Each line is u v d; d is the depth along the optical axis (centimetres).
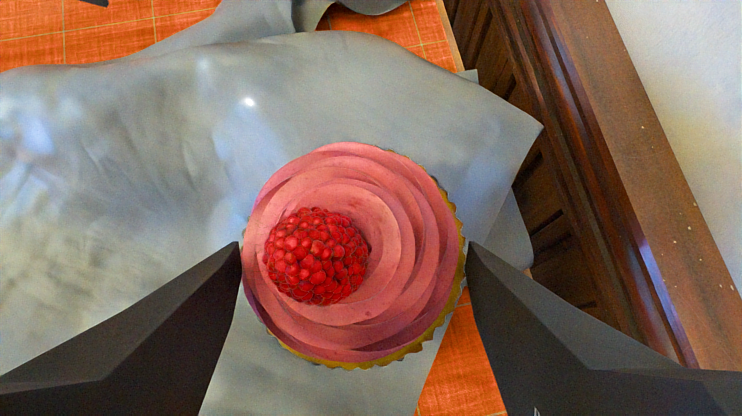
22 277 25.5
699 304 22.9
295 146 22.0
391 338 11.8
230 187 24.5
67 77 24.2
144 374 7.9
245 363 23.3
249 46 22.9
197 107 23.5
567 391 8.0
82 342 7.7
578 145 28.6
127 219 26.2
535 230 42.9
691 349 22.5
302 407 22.1
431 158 20.2
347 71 21.9
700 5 21.7
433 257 10.7
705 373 6.4
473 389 25.0
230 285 11.4
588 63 27.2
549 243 40.8
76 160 24.5
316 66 22.1
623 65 26.9
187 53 23.0
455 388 25.0
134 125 23.6
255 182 23.5
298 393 22.7
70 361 7.2
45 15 31.8
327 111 21.3
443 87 21.1
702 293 23.1
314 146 21.7
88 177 24.9
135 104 23.2
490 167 19.4
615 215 26.8
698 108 23.0
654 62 25.2
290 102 21.7
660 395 5.9
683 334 22.8
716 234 23.5
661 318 24.7
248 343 24.2
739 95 20.6
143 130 23.7
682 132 24.3
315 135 21.6
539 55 31.1
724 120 21.6
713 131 22.4
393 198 10.1
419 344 12.6
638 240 24.5
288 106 21.7
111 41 31.3
